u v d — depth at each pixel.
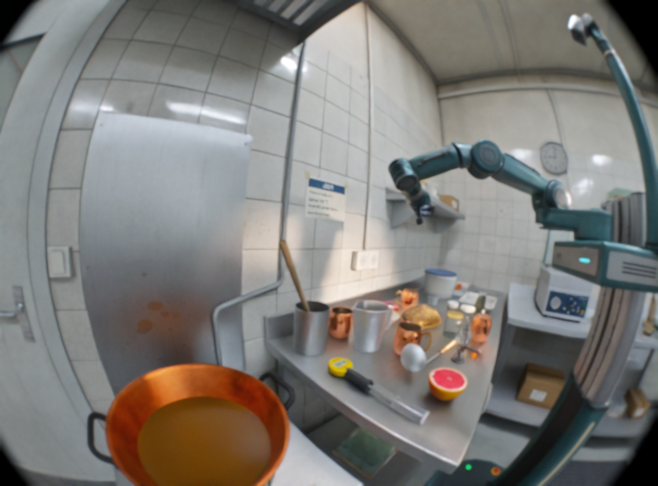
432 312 0.834
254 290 0.663
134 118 0.351
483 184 1.499
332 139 0.811
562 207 0.298
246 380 0.457
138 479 0.110
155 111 0.387
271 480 0.272
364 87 0.914
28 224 0.170
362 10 0.854
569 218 0.274
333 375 0.527
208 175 0.524
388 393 0.447
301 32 0.602
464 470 0.468
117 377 0.358
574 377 0.236
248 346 0.662
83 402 0.246
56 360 0.211
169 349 0.481
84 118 0.248
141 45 0.283
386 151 1.076
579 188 0.795
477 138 1.485
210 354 0.569
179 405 0.375
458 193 1.689
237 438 0.329
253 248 0.648
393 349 0.671
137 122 0.360
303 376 0.534
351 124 0.875
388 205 1.128
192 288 0.527
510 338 0.861
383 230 1.116
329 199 0.831
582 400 0.154
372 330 0.643
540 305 0.867
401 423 0.341
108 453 0.245
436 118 1.652
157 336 0.458
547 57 0.593
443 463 0.220
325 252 0.852
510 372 1.158
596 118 0.481
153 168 0.419
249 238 0.635
